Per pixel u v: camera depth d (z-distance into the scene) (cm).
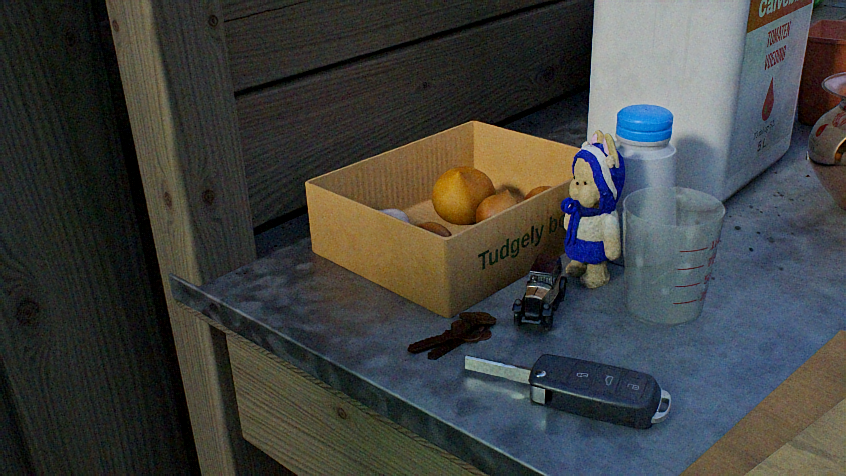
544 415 44.5
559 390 44.2
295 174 68.5
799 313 52.7
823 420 42.8
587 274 56.8
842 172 61.9
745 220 65.3
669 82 63.7
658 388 44.3
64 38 58.4
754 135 68.1
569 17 93.6
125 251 66.8
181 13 52.4
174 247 59.7
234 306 56.5
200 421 67.6
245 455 67.5
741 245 61.5
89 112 61.3
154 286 73.6
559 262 54.2
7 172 57.9
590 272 56.6
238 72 61.5
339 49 68.5
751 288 55.8
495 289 56.5
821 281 56.2
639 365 48.3
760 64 64.7
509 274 57.2
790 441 41.5
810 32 84.4
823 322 51.6
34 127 58.5
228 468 67.2
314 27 65.8
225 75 56.2
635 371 45.2
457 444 44.4
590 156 53.3
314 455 59.4
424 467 50.4
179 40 52.8
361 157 74.0
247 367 61.6
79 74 59.9
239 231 60.7
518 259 57.4
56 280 62.9
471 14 80.3
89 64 60.3
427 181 70.4
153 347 71.4
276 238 66.0
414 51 75.5
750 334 50.7
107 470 71.2
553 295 53.0
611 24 65.3
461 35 80.1
